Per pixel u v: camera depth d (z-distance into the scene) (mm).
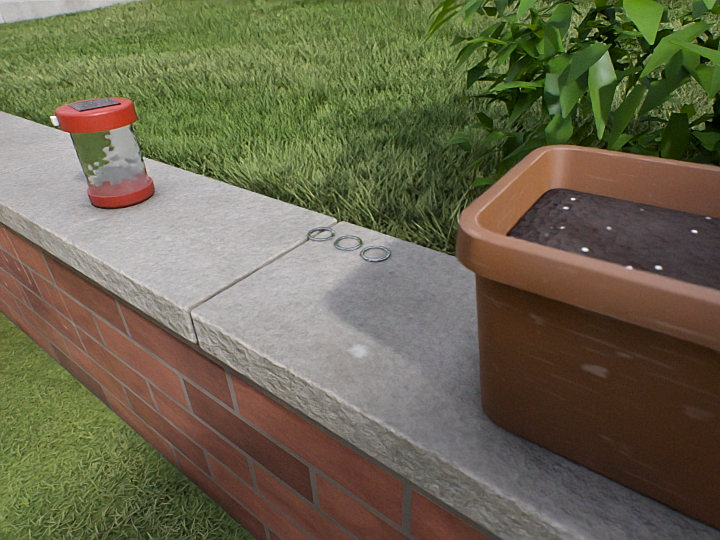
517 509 277
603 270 203
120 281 517
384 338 398
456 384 351
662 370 219
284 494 556
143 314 577
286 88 1984
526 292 240
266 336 405
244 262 510
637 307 200
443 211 874
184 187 698
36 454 850
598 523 261
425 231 829
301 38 2866
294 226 579
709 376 207
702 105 1448
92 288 657
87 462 837
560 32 621
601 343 231
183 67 2197
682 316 191
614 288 202
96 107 586
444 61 2073
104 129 583
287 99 1753
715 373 205
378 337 399
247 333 409
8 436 886
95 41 3234
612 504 270
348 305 439
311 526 549
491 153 1151
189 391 600
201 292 464
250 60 2294
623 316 206
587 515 265
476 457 298
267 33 3014
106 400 923
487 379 298
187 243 551
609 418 254
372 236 551
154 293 473
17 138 949
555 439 289
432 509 372
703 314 186
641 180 320
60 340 936
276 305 442
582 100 1178
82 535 727
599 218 290
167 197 668
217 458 653
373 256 513
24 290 934
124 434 881
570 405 266
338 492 463
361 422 341
